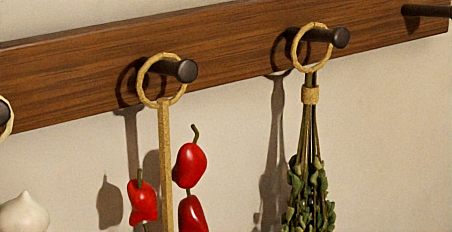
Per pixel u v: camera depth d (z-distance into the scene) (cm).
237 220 91.8
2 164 73.3
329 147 96.3
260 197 92.6
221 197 89.3
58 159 76.4
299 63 81.4
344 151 98.0
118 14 75.1
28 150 74.3
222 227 90.8
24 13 69.9
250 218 92.8
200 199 87.7
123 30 73.4
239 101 86.4
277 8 82.4
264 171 91.7
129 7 75.5
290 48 85.1
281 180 93.6
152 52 75.8
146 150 81.7
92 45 72.1
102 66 73.3
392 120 101.1
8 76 68.5
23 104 70.2
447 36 102.0
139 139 80.8
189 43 77.8
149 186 75.7
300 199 87.1
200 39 78.4
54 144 75.6
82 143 77.3
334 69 92.7
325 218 88.6
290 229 87.8
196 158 76.2
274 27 83.0
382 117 99.9
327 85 92.9
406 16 93.4
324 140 95.5
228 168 88.5
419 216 110.7
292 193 87.0
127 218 83.1
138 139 80.8
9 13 69.1
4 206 67.8
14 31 69.9
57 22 71.9
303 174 86.2
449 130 108.3
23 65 69.0
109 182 80.5
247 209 92.1
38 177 75.8
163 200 77.4
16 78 69.0
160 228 85.9
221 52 80.3
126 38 73.8
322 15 86.1
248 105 87.3
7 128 65.9
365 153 100.2
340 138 96.9
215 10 78.3
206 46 79.0
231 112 86.3
